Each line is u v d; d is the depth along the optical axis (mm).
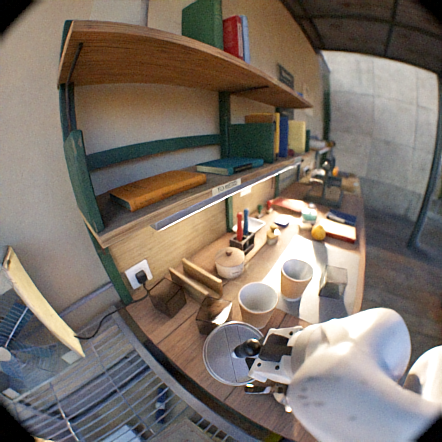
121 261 488
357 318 118
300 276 548
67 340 263
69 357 262
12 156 205
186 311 503
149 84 436
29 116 210
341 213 1008
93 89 316
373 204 3106
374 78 2056
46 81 206
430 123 1660
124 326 434
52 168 303
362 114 2570
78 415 335
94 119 353
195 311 505
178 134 591
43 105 229
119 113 403
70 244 385
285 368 145
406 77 1593
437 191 3648
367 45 1148
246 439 183
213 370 245
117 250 470
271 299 450
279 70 1001
